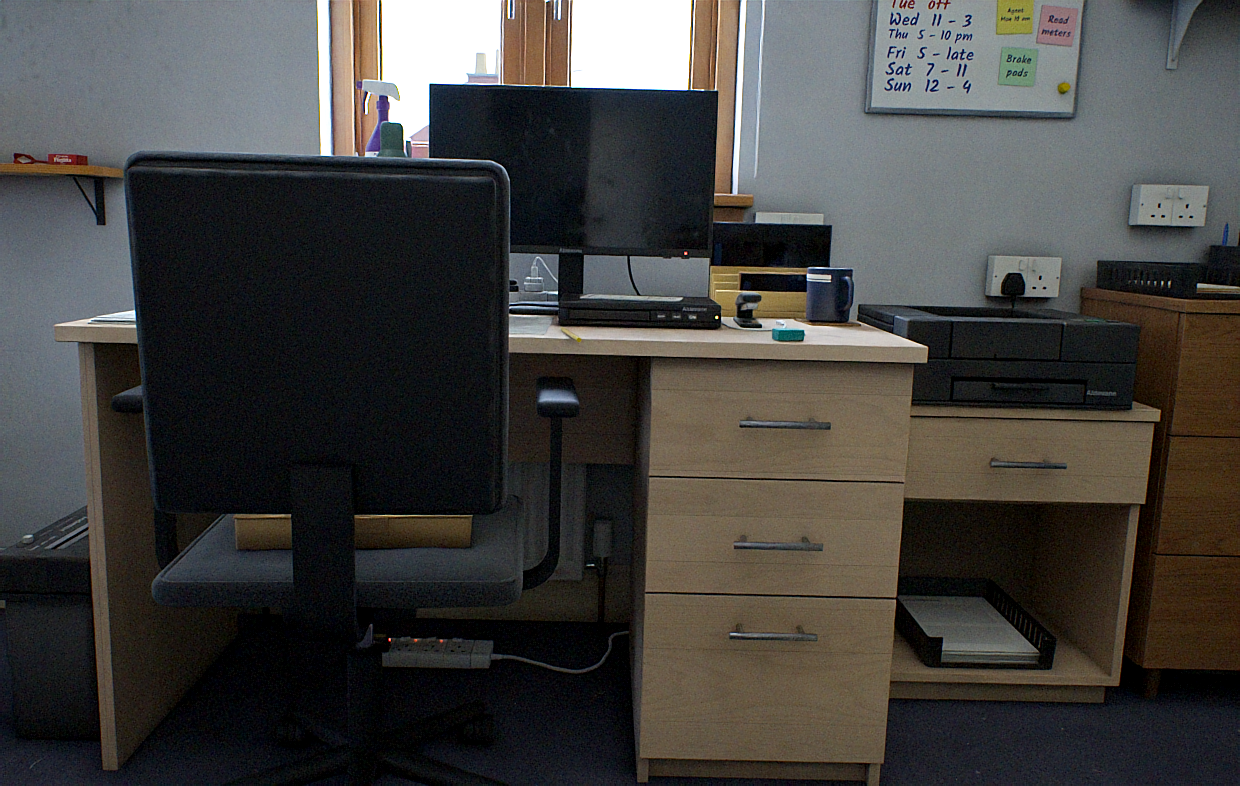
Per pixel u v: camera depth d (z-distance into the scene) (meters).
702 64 2.248
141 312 1.120
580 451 2.080
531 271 2.041
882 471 1.543
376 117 2.267
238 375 1.144
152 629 1.761
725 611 1.580
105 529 1.583
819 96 2.131
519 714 1.866
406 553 1.335
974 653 1.967
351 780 1.432
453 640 2.110
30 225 2.177
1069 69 2.109
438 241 1.121
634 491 2.078
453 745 1.749
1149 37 2.111
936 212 2.171
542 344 1.485
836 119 2.139
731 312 1.908
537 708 1.891
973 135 2.144
